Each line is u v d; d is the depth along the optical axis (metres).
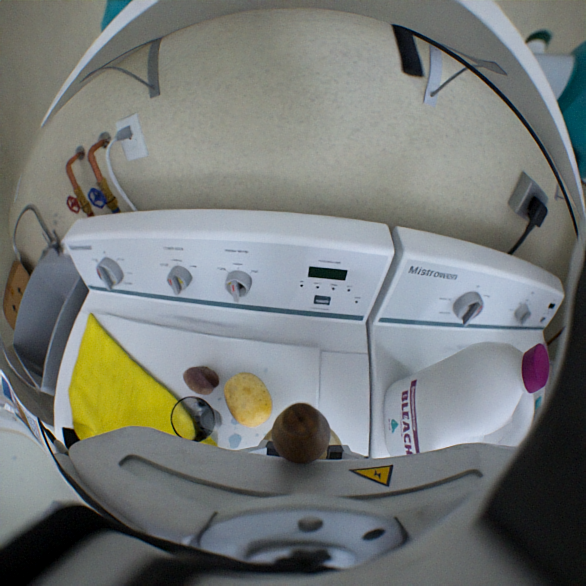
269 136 0.346
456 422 0.155
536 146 0.141
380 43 0.155
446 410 0.172
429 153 0.323
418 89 0.221
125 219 0.329
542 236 0.367
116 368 0.313
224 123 0.324
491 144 0.250
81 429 0.227
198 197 0.474
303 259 0.321
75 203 0.362
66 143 0.256
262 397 0.265
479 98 0.169
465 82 0.153
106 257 0.344
